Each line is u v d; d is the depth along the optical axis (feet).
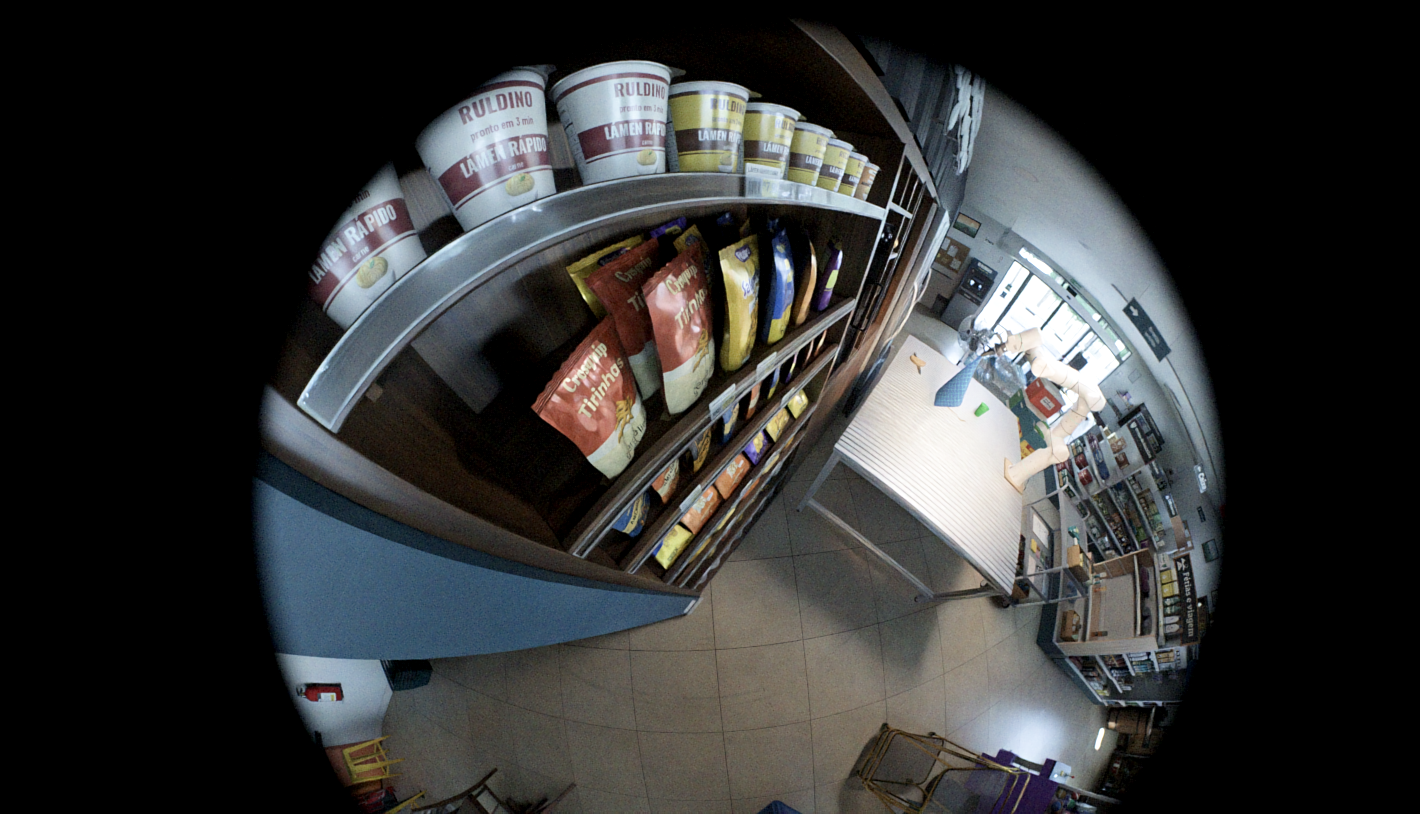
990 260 7.413
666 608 2.671
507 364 1.079
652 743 3.790
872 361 5.237
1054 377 1.763
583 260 0.632
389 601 0.196
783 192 0.471
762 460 2.827
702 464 1.685
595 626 1.241
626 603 1.478
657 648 4.706
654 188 0.272
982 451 3.774
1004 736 3.172
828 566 5.541
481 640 0.490
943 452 3.661
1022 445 5.573
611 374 0.730
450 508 0.343
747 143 0.352
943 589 5.272
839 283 1.769
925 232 2.226
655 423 1.105
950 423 3.997
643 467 0.973
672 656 4.655
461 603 0.392
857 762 3.591
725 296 0.837
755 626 4.984
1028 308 7.650
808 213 1.322
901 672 4.476
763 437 2.822
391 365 0.242
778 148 0.370
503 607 0.544
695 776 3.500
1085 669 2.632
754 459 2.767
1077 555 2.469
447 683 3.409
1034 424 5.281
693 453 1.404
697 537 2.448
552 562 0.760
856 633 4.912
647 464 0.980
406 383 0.352
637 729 3.903
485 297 0.702
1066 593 4.129
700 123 0.215
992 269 7.402
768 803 3.207
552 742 3.448
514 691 3.837
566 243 0.846
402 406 0.297
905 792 3.018
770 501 5.907
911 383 4.395
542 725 3.599
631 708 4.101
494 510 0.533
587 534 0.879
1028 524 4.296
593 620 1.176
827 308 1.707
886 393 4.162
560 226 0.222
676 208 0.344
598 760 3.440
